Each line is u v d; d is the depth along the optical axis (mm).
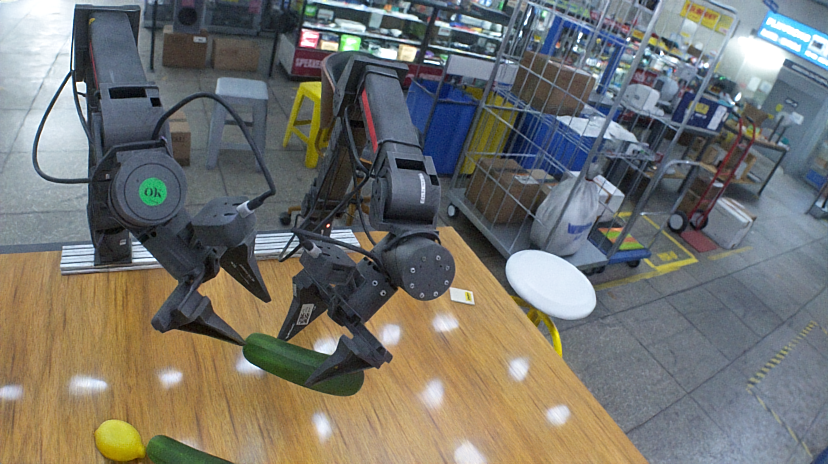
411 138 579
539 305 1391
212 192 2330
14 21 3570
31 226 1696
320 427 654
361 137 758
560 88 2051
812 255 4824
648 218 3895
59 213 1822
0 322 583
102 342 635
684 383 2169
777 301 3363
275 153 2868
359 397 721
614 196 2964
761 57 10618
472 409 766
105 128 374
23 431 476
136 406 576
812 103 9293
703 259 3555
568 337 2225
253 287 516
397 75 675
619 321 2465
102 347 628
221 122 2387
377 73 638
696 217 4028
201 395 630
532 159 3466
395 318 897
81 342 620
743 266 3732
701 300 2959
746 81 11062
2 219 1659
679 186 5092
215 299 791
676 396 2070
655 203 4292
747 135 5039
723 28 11357
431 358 838
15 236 1618
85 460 485
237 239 399
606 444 774
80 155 2217
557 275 1543
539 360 915
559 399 839
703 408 2044
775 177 8374
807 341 2954
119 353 632
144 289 751
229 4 4587
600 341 2270
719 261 3636
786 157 9943
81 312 662
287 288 873
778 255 4336
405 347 842
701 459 1761
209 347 704
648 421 1883
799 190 8319
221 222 388
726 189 5840
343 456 626
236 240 398
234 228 393
